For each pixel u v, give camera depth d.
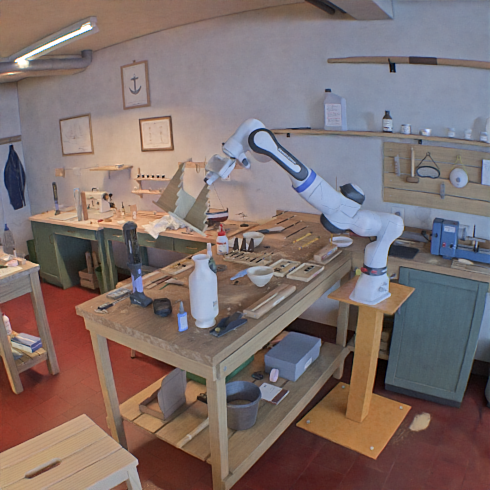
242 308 1.698
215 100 3.097
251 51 2.763
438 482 1.632
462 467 1.674
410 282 2.094
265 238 2.601
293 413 2.025
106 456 1.245
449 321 1.993
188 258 2.315
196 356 1.416
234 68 2.899
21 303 4.165
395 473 1.763
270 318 1.633
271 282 1.930
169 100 3.374
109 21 2.680
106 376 1.945
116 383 2.764
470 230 2.192
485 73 1.812
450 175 2.146
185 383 2.113
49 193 4.950
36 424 2.357
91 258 4.671
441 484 1.614
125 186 4.032
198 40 3.001
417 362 2.182
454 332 1.987
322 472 1.868
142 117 3.623
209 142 3.261
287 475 1.884
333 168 2.685
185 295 1.864
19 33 2.530
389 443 1.973
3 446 2.152
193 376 2.308
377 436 2.025
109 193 4.216
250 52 2.771
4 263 2.742
